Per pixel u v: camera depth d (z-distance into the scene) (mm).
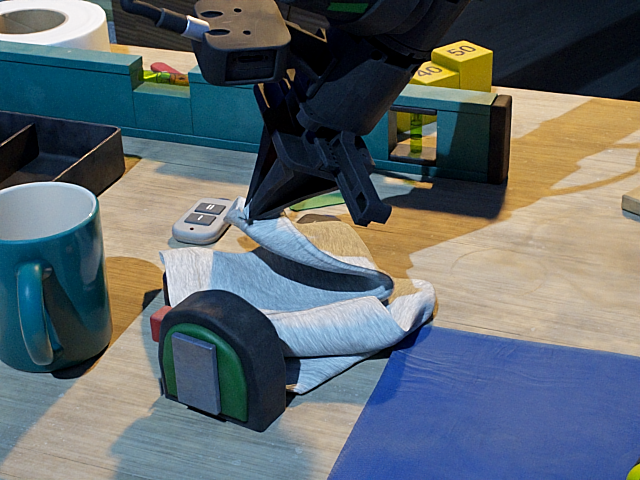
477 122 915
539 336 745
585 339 741
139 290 810
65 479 639
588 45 2595
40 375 725
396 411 681
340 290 781
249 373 648
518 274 813
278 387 669
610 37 2657
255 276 790
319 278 799
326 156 665
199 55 635
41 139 994
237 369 647
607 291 790
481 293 792
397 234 868
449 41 2207
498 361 721
